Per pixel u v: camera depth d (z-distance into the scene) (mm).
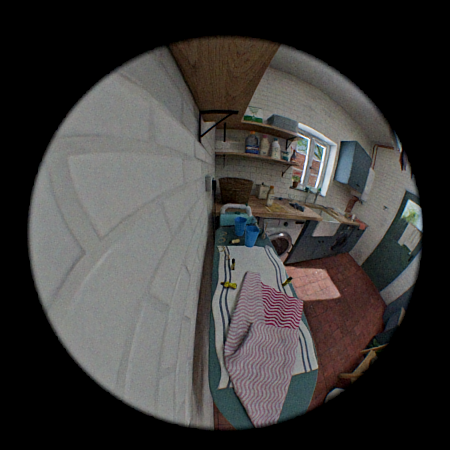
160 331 88
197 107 180
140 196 84
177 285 176
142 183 83
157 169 106
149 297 91
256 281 344
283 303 265
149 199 100
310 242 1093
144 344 52
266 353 145
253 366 119
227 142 916
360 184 735
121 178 54
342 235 1068
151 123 64
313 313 743
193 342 195
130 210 72
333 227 936
